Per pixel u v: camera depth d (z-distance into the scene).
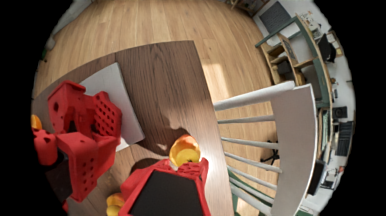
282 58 1.064
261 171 1.176
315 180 0.371
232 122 0.267
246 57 1.217
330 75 0.560
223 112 1.032
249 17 1.441
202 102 0.180
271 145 0.170
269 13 1.035
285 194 0.127
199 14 1.067
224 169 0.184
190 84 0.176
